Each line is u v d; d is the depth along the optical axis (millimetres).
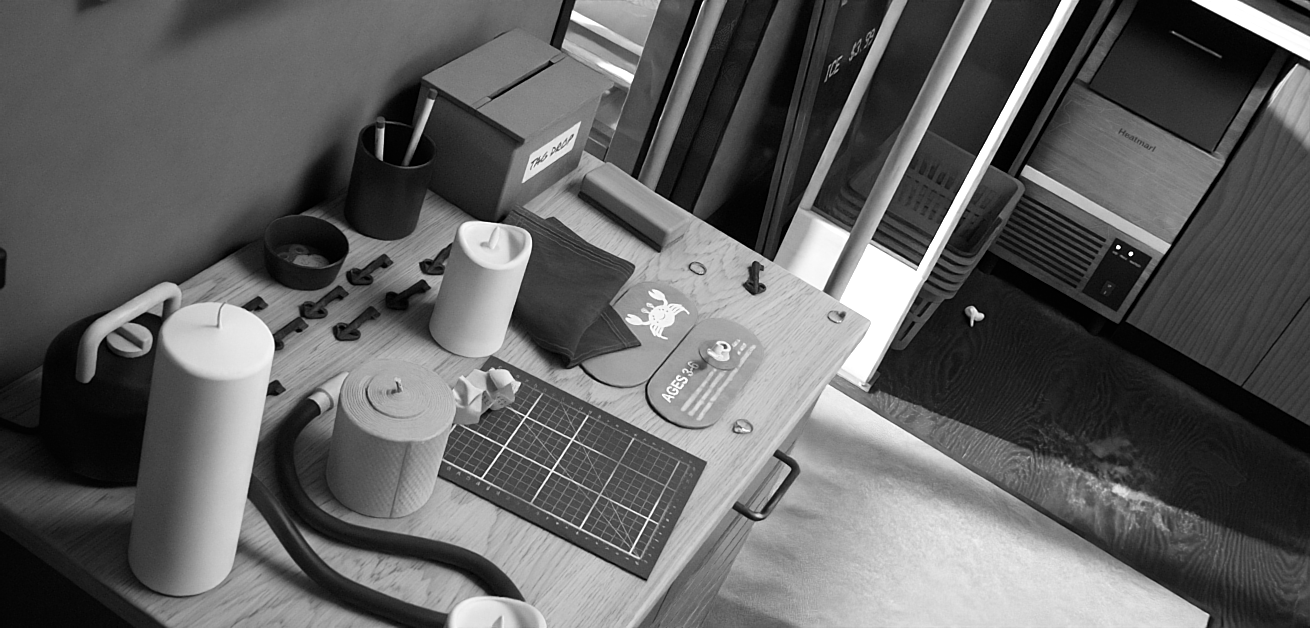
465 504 1289
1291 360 3325
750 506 1719
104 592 1120
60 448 1159
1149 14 3273
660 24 2838
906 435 3027
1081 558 2905
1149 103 3243
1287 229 3198
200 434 1013
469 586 1221
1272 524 3212
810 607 2569
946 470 2981
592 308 1513
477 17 1682
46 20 1058
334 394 1311
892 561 2725
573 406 1426
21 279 1195
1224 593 2977
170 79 1228
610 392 1464
